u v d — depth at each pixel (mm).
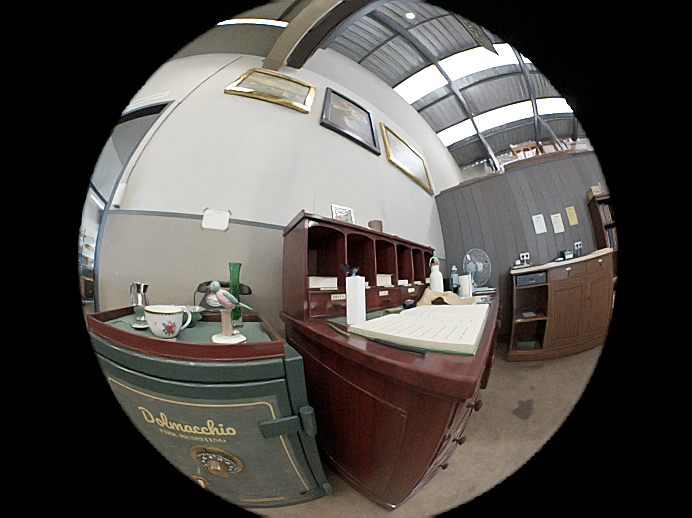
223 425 118
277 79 777
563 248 700
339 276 633
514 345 938
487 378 707
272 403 186
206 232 550
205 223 548
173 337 158
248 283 653
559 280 565
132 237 272
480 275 1677
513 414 279
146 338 89
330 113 1102
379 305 681
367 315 581
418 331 278
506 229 1396
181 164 441
